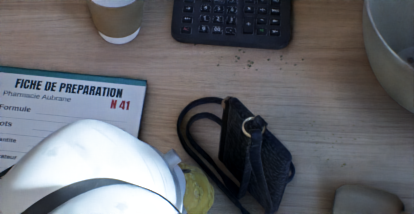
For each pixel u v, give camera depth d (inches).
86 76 28.24
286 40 29.50
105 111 27.44
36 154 14.22
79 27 30.03
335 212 25.57
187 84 28.71
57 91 27.84
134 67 29.06
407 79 24.22
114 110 27.47
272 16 30.14
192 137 27.45
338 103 28.46
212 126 27.73
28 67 28.90
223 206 26.00
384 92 28.79
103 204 11.04
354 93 28.72
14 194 14.11
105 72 28.89
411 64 29.32
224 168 26.80
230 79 28.90
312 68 29.30
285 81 28.93
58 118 27.21
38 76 28.18
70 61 29.12
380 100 28.59
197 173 23.86
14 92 27.76
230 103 23.06
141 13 28.54
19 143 26.60
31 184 13.92
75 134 14.17
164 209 11.56
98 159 13.86
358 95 28.68
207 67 29.17
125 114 27.39
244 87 28.72
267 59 29.47
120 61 29.19
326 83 28.94
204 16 29.88
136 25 28.80
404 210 26.14
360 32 30.34
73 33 29.86
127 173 13.94
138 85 28.10
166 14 30.53
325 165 27.00
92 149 13.95
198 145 26.84
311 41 30.02
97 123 14.68
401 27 29.29
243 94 28.54
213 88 28.65
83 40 29.69
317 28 30.38
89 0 27.14
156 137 27.41
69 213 10.99
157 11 30.60
